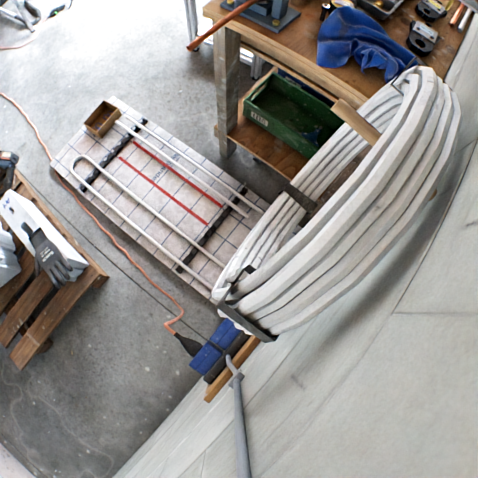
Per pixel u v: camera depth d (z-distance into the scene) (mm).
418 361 148
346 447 144
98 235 1449
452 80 559
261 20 666
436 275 195
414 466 92
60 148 1536
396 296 235
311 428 197
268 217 604
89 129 1493
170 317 1387
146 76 1636
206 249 1422
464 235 189
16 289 1266
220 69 915
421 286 207
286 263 290
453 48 701
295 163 1291
